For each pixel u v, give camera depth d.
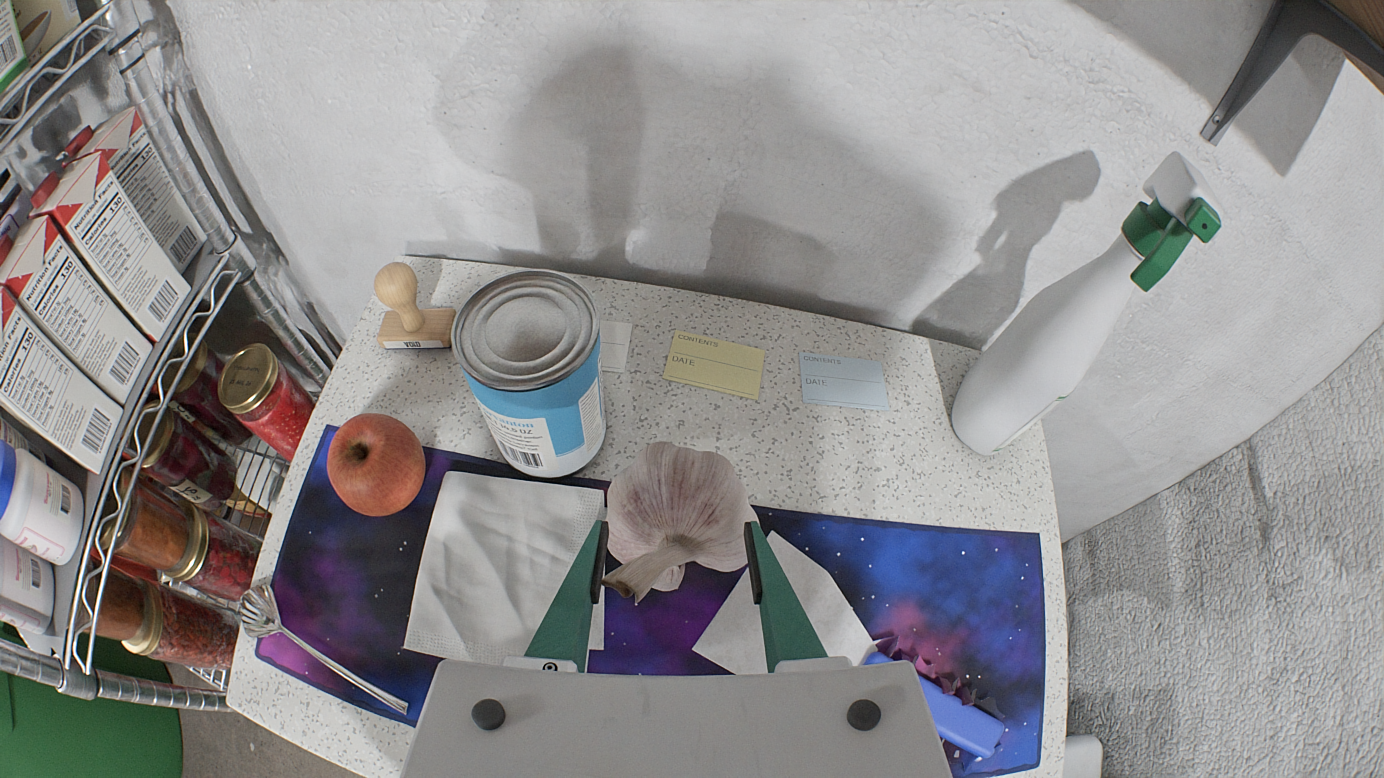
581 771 0.069
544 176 0.361
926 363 0.404
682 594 0.298
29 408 0.142
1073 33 0.189
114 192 0.194
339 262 0.465
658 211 0.381
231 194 0.372
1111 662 0.680
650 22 0.249
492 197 0.382
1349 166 0.116
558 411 0.256
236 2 0.195
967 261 0.371
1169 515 0.638
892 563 0.318
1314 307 0.250
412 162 0.351
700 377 0.373
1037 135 0.259
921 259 0.380
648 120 0.311
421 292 0.391
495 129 0.324
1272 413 0.415
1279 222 0.211
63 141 0.237
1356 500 0.230
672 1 0.236
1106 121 0.229
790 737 0.075
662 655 0.279
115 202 0.198
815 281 0.424
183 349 0.455
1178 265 0.301
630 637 0.283
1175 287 0.321
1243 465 0.485
